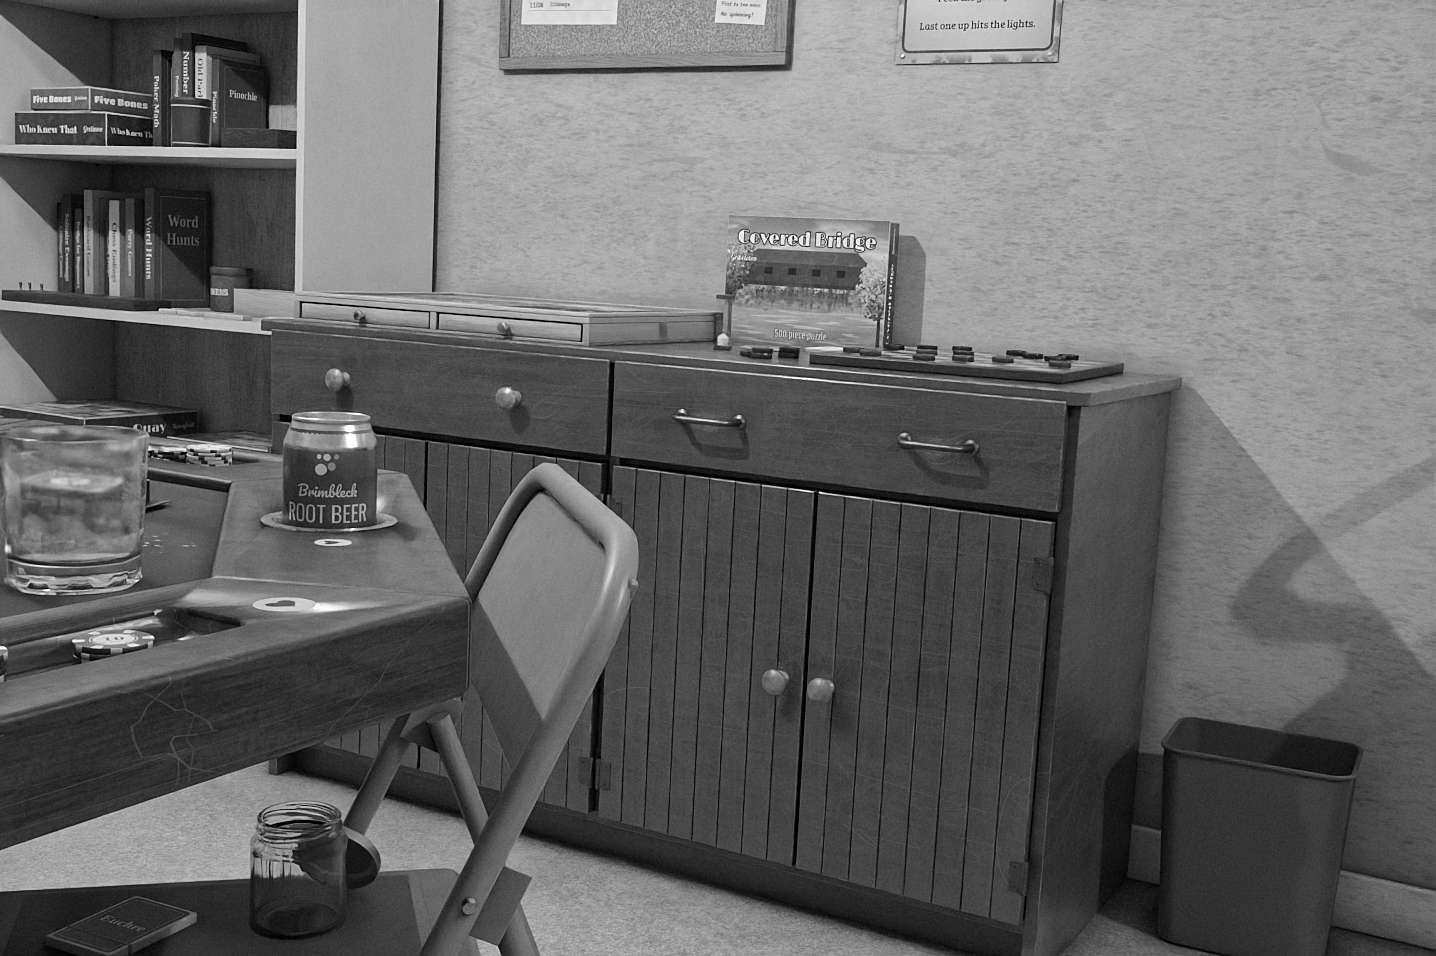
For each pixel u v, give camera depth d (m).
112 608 0.853
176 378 3.557
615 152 2.950
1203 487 2.476
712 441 2.323
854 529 2.222
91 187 3.551
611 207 2.966
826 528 2.243
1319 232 2.354
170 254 3.358
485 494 2.541
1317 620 2.411
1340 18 2.311
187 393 3.545
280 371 2.737
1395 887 2.380
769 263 2.721
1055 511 2.076
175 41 3.223
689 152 2.872
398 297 2.819
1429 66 2.259
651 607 2.404
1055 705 2.122
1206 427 2.464
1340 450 2.370
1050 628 2.114
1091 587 2.203
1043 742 2.135
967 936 2.274
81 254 3.447
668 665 2.399
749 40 2.776
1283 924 2.259
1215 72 2.405
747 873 2.448
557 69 2.989
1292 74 2.351
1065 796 2.211
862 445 2.203
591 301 3.009
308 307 2.745
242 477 1.330
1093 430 2.124
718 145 2.841
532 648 1.131
